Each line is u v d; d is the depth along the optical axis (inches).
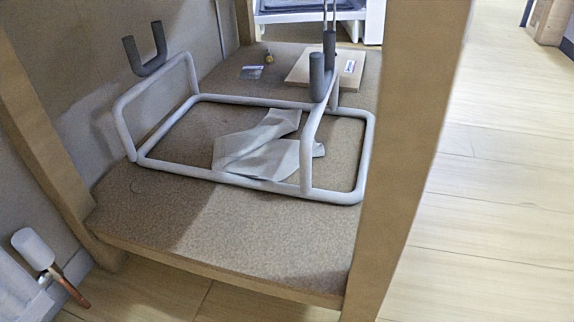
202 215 22.99
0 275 16.07
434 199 32.44
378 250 13.70
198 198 24.36
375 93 35.70
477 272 25.32
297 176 25.72
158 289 26.10
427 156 10.05
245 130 31.20
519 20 84.92
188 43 39.01
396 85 8.94
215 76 41.51
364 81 38.14
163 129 30.94
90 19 24.26
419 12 7.52
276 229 21.70
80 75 24.41
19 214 20.63
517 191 32.24
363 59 41.93
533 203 30.68
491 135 40.59
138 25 29.93
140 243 21.31
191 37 39.39
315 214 22.54
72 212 21.86
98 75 26.29
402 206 11.70
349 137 29.41
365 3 62.50
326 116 32.37
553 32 65.27
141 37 30.70
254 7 68.26
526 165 35.48
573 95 48.46
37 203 22.04
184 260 20.63
